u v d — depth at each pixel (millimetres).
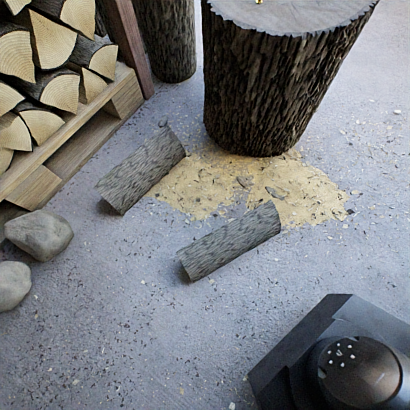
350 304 444
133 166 673
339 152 778
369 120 832
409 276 623
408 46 983
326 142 803
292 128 649
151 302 613
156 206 721
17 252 676
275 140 690
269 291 616
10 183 602
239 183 745
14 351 576
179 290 623
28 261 664
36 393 542
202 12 512
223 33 462
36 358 569
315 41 421
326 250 656
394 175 745
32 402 535
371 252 650
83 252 671
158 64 877
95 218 712
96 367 558
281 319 589
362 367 283
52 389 544
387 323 430
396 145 790
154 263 653
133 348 571
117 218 710
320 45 431
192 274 586
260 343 569
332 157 778
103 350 570
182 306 607
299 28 416
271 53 440
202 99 899
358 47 990
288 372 392
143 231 692
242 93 556
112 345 575
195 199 728
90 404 531
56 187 736
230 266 645
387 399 247
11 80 597
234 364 553
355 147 791
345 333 408
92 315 603
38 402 535
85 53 637
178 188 738
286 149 774
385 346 295
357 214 696
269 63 461
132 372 552
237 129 677
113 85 736
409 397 241
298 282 623
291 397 390
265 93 526
